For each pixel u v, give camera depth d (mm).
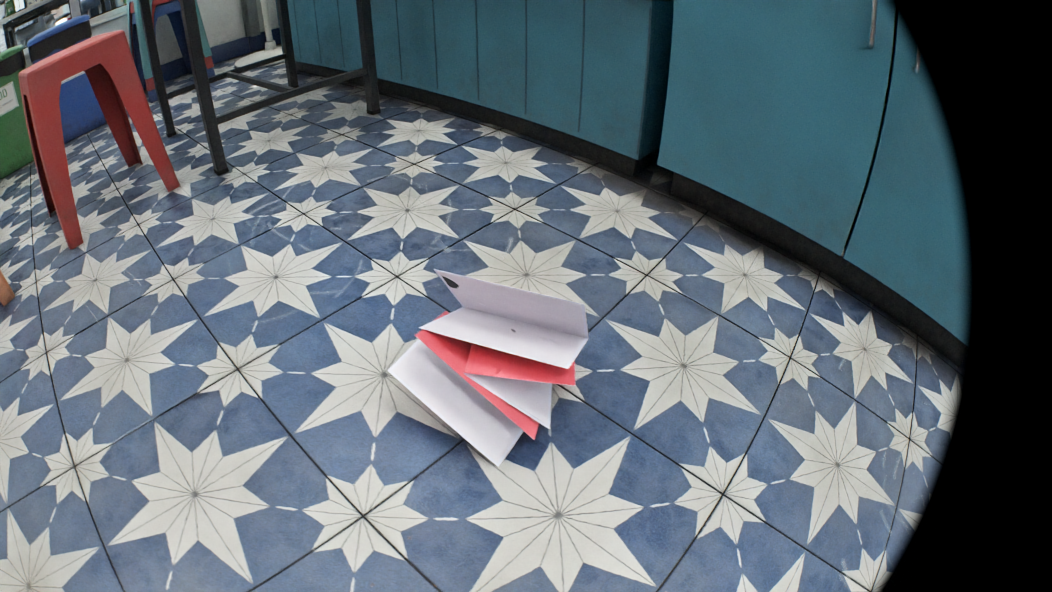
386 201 1047
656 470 528
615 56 938
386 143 1288
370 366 697
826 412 537
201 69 1053
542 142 1252
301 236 965
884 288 657
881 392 533
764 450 517
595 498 512
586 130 1097
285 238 964
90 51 881
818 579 352
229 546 486
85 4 3852
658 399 611
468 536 493
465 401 594
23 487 514
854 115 552
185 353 731
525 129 1277
